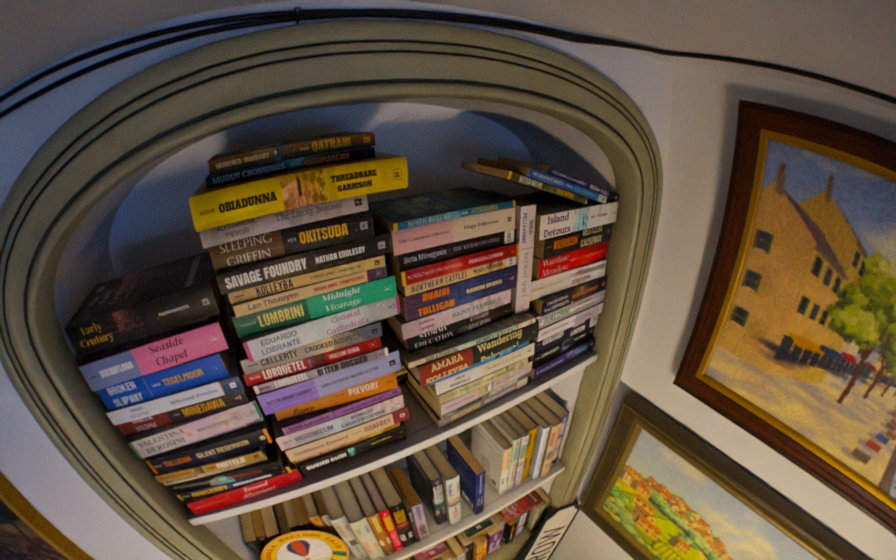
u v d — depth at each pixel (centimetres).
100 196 22.4
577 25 38.5
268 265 37.4
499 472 92.7
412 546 81.5
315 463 51.8
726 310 60.0
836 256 37.9
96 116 17.6
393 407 56.4
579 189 58.8
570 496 114.6
